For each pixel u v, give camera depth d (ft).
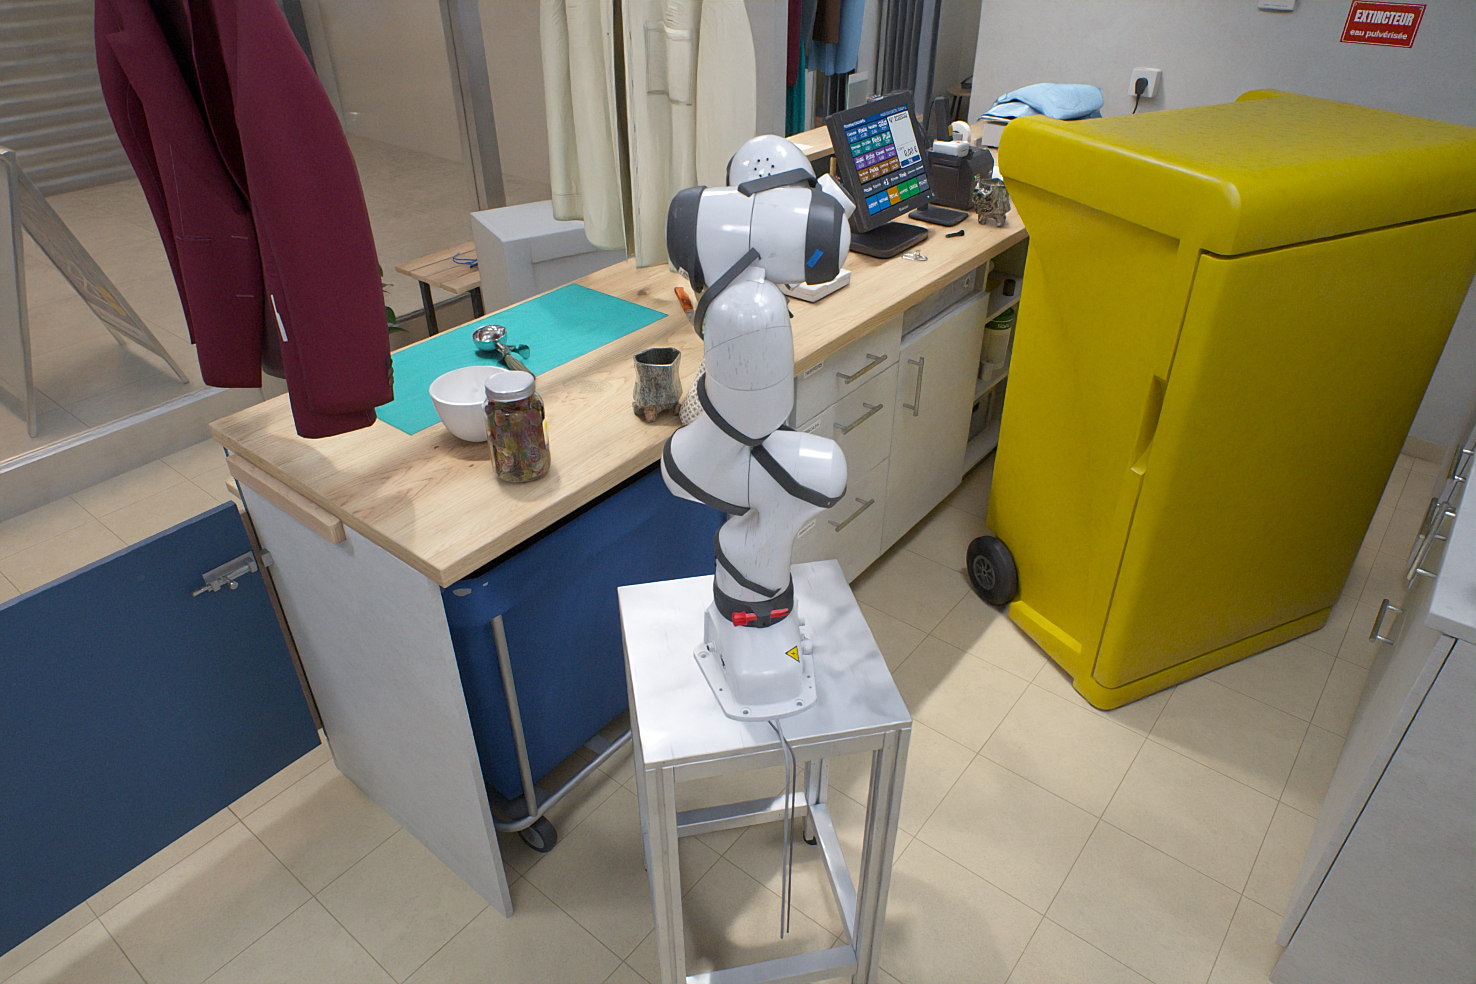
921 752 7.480
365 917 6.322
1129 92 11.262
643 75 6.359
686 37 6.065
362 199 4.427
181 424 11.257
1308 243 6.003
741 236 3.536
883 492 8.575
